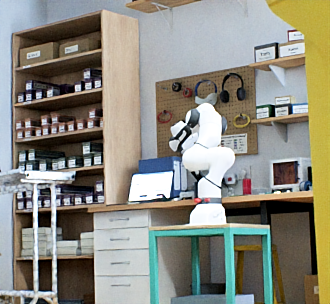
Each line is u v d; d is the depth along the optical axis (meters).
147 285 5.266
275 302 4.956
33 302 4.792
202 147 4.492
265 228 4.538
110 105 5.966
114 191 5.918
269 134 5.542
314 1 2.500
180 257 5.503
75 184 6.528
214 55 5.853
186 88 5.905
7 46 6.540
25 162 6.402
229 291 4.129
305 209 5.136
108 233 5.489
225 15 5.820
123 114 6.059
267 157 5.539
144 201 5.753
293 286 5.357
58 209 6.127
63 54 6.296
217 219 4.402
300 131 5.405
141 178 5.842
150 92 6.174
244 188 4.950
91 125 6.002
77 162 6.100
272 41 5.578
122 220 5.426
